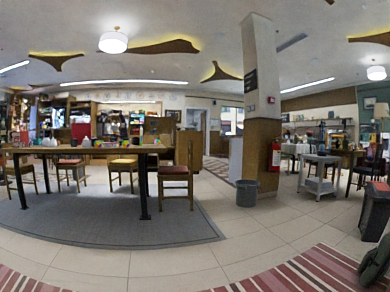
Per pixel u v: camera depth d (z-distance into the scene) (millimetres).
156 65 4166
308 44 2519
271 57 2079
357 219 1183
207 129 7213
